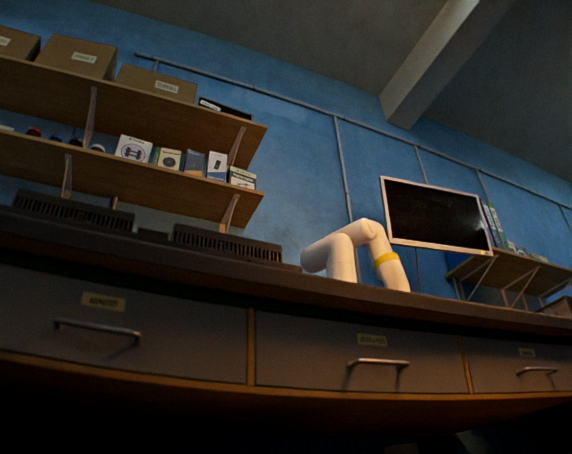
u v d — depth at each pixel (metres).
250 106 2.222
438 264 2.142
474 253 1.587
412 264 2.056
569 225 3.120
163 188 1.516
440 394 0.760
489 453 1.606
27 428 1.025
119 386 0.590
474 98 2.889
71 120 1.640
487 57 2.593
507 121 3.069
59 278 0.591
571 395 0.916
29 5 1.974
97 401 0.698
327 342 0.726
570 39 2.438
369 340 0.764
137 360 0.576
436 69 2.376
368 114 2.684
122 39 2.115
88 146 1.646
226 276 0.662
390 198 1.601
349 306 0.772
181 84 1.697
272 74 2.486
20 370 0.537
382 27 2.435
